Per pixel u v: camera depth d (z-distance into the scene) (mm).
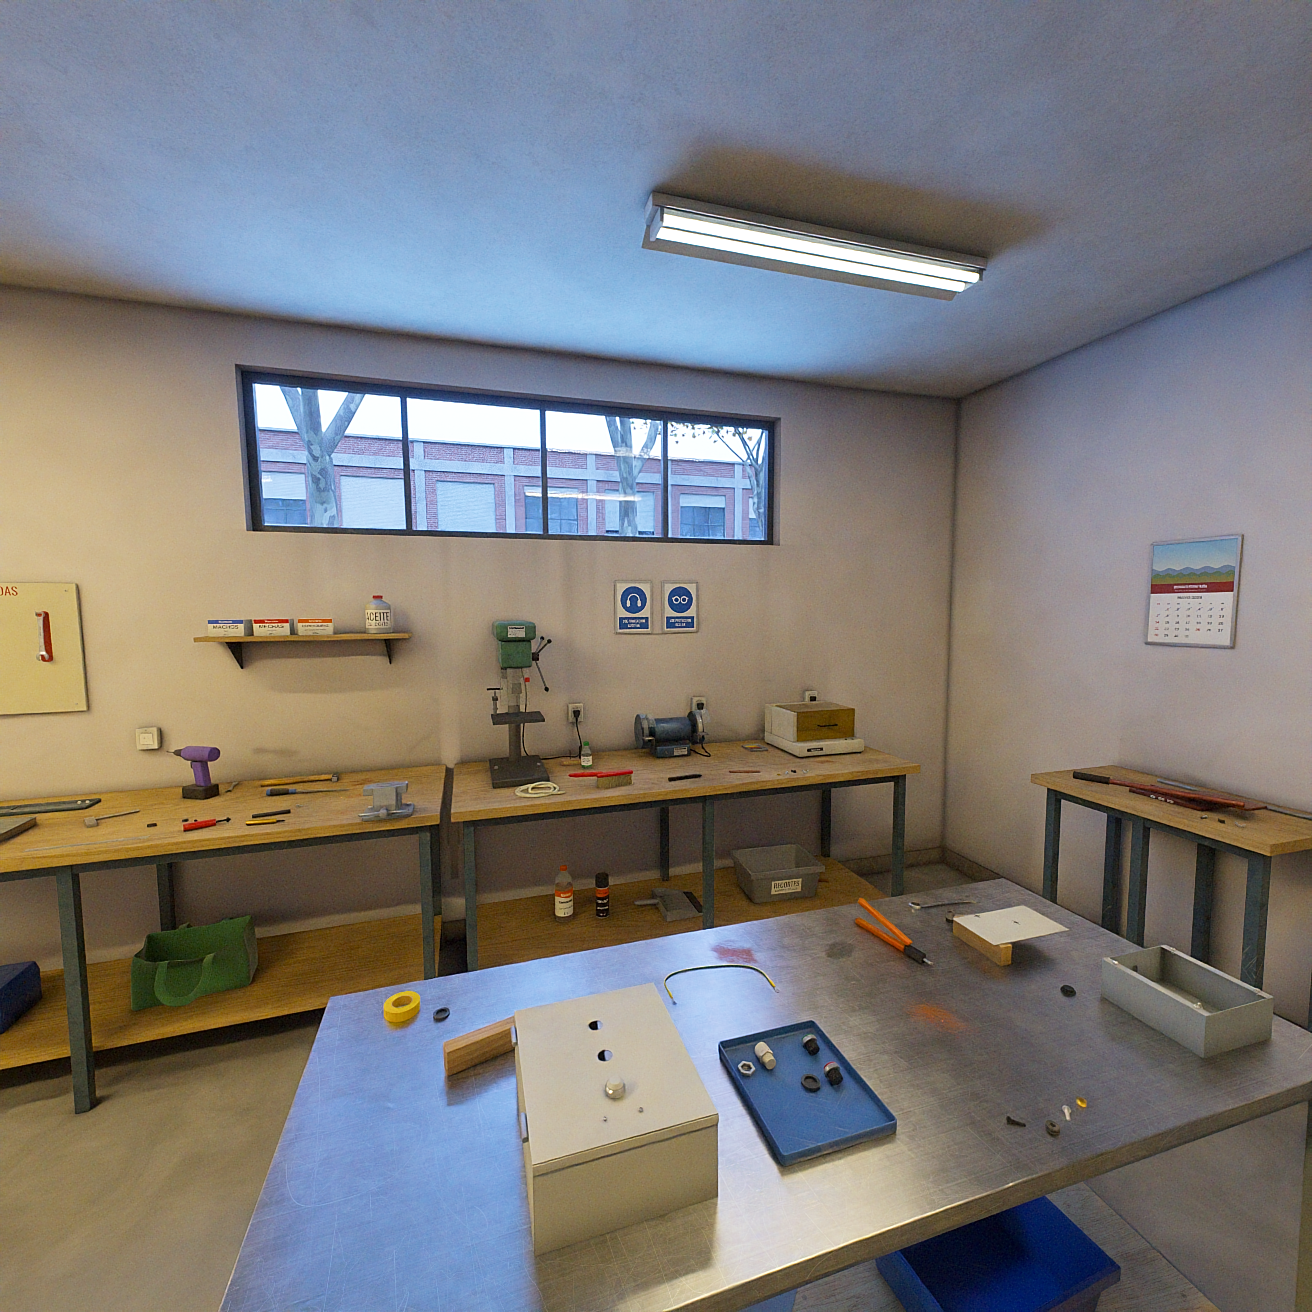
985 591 3537
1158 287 2417
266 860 2767
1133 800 2354
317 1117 976
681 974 1339
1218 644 2458
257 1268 759
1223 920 2483
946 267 2165
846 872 3368
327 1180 870
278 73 1428
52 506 2442
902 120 1571
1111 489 2843
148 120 1566
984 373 3276
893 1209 822
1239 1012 1113
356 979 2436
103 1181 1797
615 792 2488
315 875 2832
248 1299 726
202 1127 1972
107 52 1381
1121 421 2793
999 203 1898
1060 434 3073
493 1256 767
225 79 1445
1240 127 1621
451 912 3030
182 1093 2110
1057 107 1541
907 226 2004
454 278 2293
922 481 3655
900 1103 993
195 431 2561
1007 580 3393
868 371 3227
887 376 3300
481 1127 953
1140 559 2731
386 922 2872
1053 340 2881
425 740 2928
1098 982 1308
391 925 2845
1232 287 2392
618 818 3252
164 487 2544
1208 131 1631
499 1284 736
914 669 3748
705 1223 804
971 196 1863
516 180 1774
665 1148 809
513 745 2860
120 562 2521
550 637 3067
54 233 2032
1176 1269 1373
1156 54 1402
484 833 3047
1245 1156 1852
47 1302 1494
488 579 2956
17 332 2371
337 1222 812
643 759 3023
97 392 2456
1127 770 2776
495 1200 837
